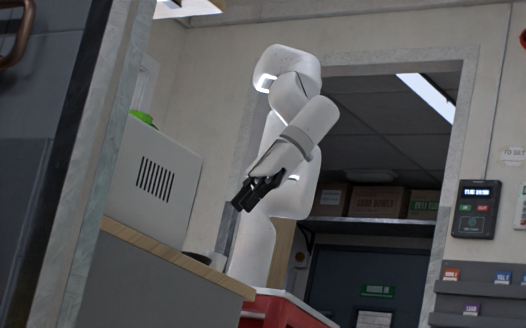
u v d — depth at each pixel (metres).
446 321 4.142
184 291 2.300
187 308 2.308
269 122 2.955
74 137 1.902
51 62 2.003
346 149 7.198
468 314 4.124
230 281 2.422
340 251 7.846
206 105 5.196
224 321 2.405
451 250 4.270
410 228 7.366
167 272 2.258
